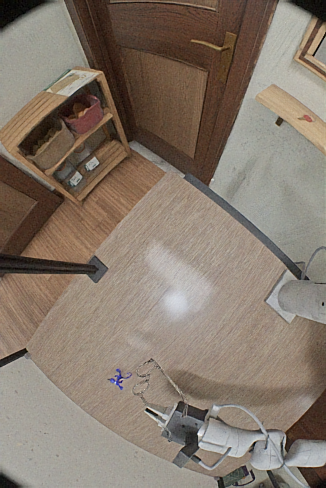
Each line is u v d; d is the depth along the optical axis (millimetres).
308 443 174
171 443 422
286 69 248
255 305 479
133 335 478
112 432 428
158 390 454
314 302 306
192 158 1097
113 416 442
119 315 487
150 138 1211
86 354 473
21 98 563
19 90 516
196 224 512
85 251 1306
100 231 1321
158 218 517
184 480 331
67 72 618
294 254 926
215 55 380
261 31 184
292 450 183
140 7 274
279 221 820
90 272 454
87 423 403
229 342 468
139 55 542
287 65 236
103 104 1007
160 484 285
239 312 478
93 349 475
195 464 400
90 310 490
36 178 1075
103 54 580
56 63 541
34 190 1018
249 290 485
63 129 736
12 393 304
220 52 359
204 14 241
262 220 938
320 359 442
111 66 683
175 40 388
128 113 1075
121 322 484
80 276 503
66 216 1347
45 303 1264
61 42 444
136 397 452
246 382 448
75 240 1319
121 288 496
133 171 1376
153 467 352
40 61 465
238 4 165
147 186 1355
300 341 457
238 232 506
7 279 1299
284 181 596
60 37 413
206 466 167
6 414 233
